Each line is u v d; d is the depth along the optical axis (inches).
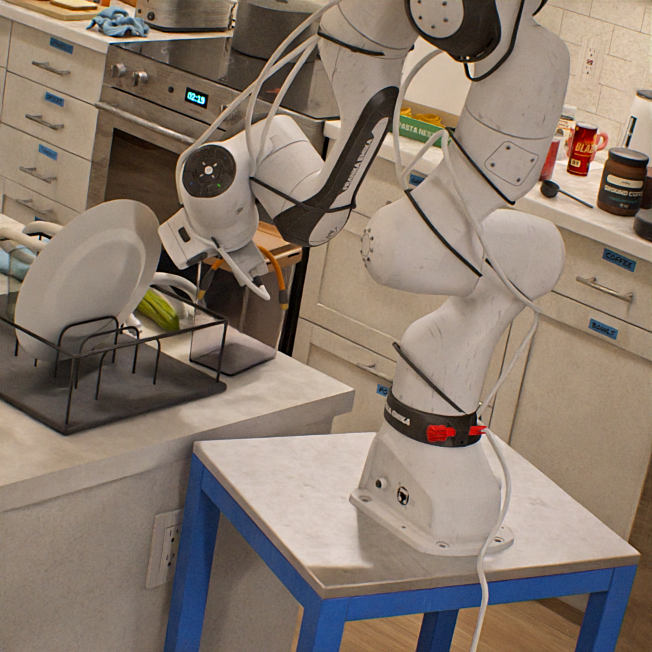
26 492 81.60
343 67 79.57
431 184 79.15
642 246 139.35
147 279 95.82
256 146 84.26
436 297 156.16
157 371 93.31
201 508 88.52
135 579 90.89
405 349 82.81
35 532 83.75
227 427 91.44
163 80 172.36
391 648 143.10
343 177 82.43
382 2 77.07
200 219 85.23
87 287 91.09
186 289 99.36
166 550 91.62
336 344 164.76
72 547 86.21
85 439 86.57
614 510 146.64
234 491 84.21
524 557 82.11
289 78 81.06
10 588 83.78
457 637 146.63
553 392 149.10
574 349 146.94
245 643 100.69
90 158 184.46
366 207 159.62
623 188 144.85
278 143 84.71
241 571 97.82
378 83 79.82
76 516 85.62
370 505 83.91
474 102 76.43
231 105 81.00
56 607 86.88
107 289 92.51
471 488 81.94
